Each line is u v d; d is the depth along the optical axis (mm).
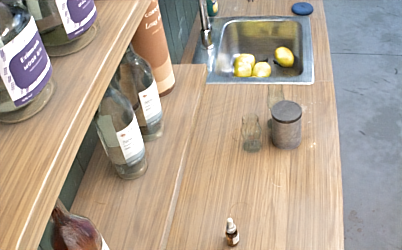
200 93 1087
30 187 401
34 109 490
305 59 1623
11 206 386
